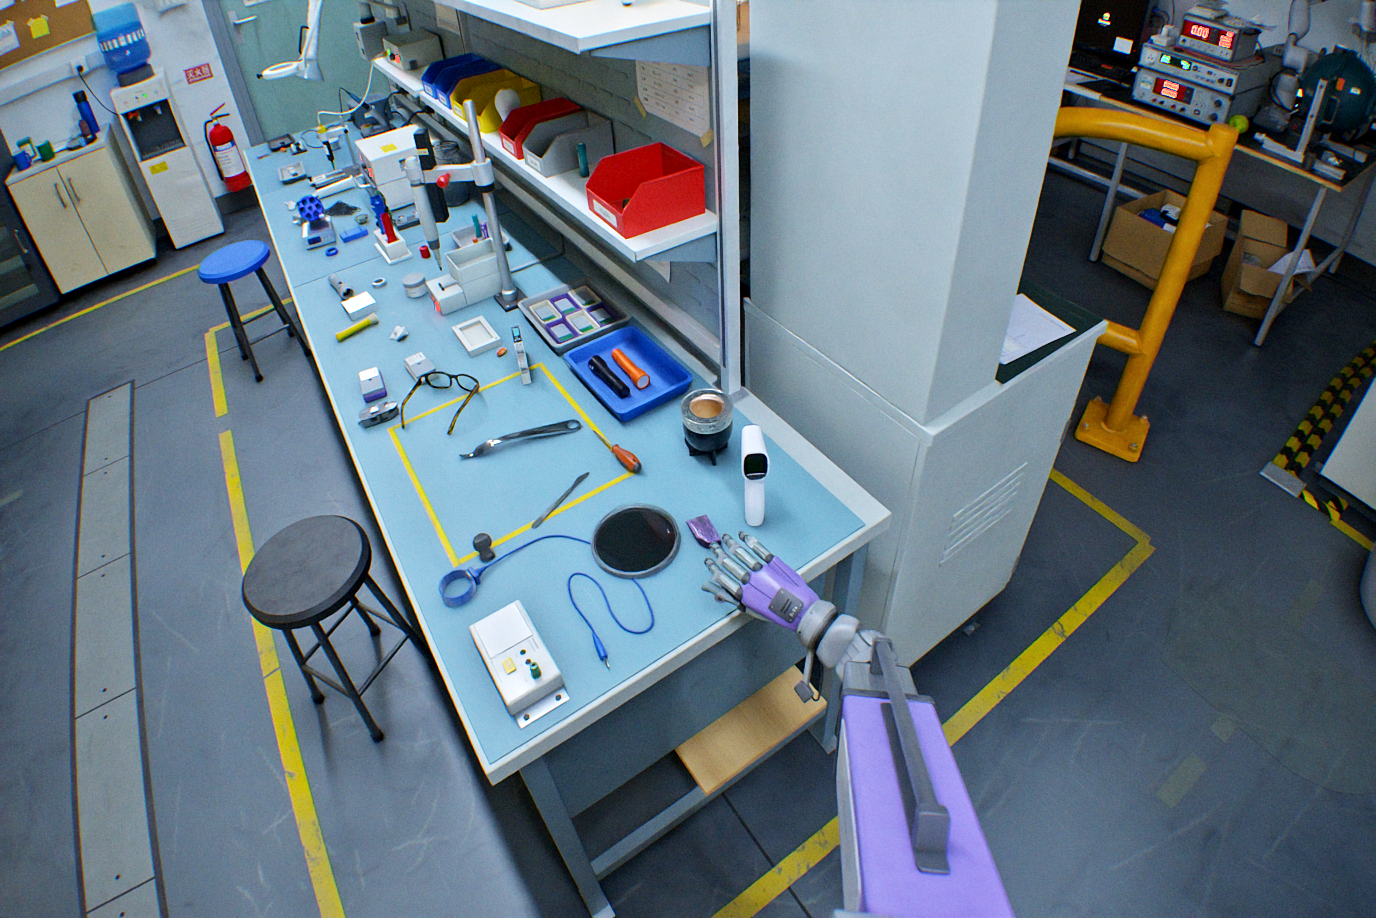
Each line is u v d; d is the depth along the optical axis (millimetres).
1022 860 1469
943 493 1318
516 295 1749
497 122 1665
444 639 1052
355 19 4396
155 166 3725
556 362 1559
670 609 1076
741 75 3996
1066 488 2272
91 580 2160
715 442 1254
